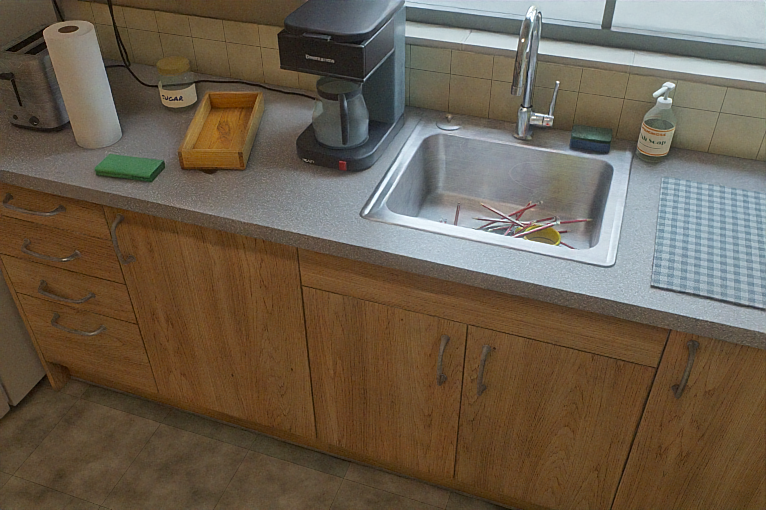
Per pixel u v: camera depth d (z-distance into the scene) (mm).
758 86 1638
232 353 1919
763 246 1465
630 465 1664
